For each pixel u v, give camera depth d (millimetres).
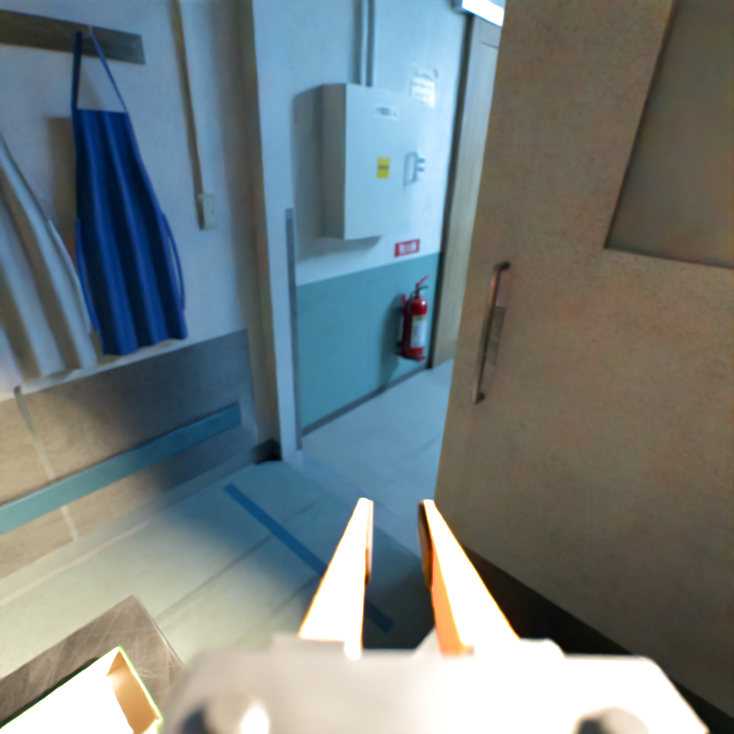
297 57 1580
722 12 670
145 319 1448
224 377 1826
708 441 841
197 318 1639
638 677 53
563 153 848
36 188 1149
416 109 1954
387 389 2836
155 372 1584
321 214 1921
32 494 1386
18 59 1038
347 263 2154
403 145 1970
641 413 909
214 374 1783
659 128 772
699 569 931
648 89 730
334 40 1670
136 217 1330
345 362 2411
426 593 1534
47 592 1486
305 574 1588
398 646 1364
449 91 2291
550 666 55
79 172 1183
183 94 1338
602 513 1043
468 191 2704
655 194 808
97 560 1608
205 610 1449
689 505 903
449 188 2596
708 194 757
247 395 1956
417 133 2014
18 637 1347
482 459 1242
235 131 1502
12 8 998
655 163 793
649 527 976
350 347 2399
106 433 1522
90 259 1278
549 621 1268
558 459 1077
